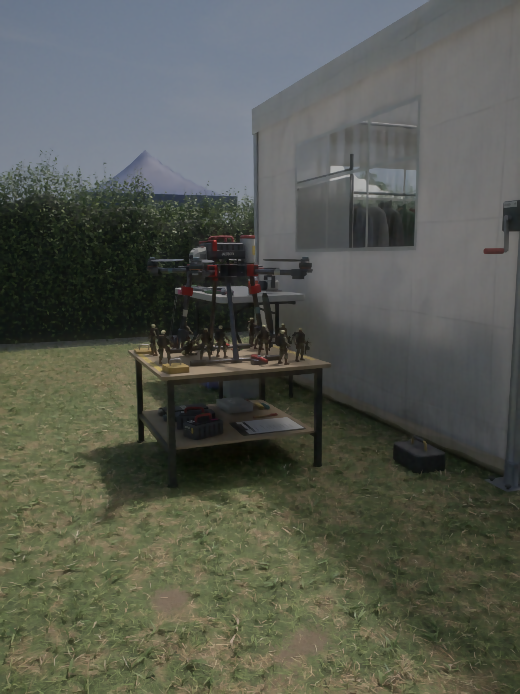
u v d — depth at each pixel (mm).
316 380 2886
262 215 5173
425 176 3139
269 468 2885
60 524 2325
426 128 3105
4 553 2101
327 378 4266
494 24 2639
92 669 1489
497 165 2670
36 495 2609
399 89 3289
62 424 3637
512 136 2583
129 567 2001
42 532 2244
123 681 1465
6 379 5078
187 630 1657
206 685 1450
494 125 2671
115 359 5956
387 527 2284
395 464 2928
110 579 1921
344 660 1537
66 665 1524
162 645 1600
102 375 5225
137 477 2804
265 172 5049
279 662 1530
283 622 1697
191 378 2623
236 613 1741
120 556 2075
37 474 2827
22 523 2336
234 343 2891
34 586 1890
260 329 3119
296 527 2288
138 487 2693
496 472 2806
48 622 1703
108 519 2335
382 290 3566
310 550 2109
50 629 1671
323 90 3989
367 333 3745
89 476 2831
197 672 1495
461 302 2939
